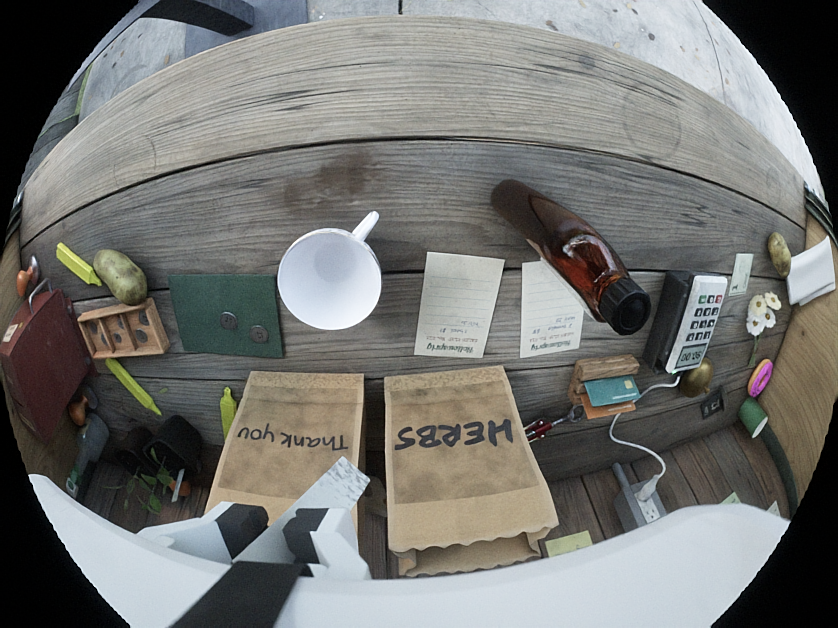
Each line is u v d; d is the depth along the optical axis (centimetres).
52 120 46.4
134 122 27.3
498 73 30.3
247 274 38.9
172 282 37.9
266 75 28.3
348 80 29.9
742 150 32.8
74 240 32.6
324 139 32.7
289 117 31.1
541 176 36.1
